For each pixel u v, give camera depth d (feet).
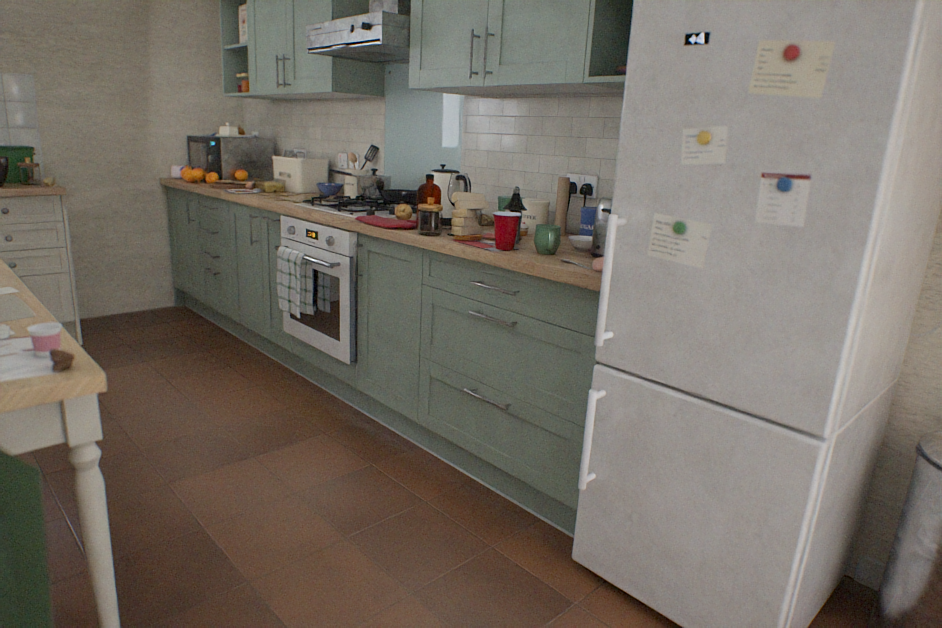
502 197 8.125
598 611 5.668
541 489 6.681
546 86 7.122
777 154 4.202
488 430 7.201
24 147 11.218
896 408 5.760
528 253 6.579
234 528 6.591
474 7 7.430
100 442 8.204
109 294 13.603
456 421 7.603
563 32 6.596
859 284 3.960
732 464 4.775
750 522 4.735
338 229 8.624
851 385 4.367
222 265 12.133
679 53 4.593
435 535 6.657
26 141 11.907
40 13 11.597
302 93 10.691
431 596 5.760
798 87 4.040
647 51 4.776
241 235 11.342
